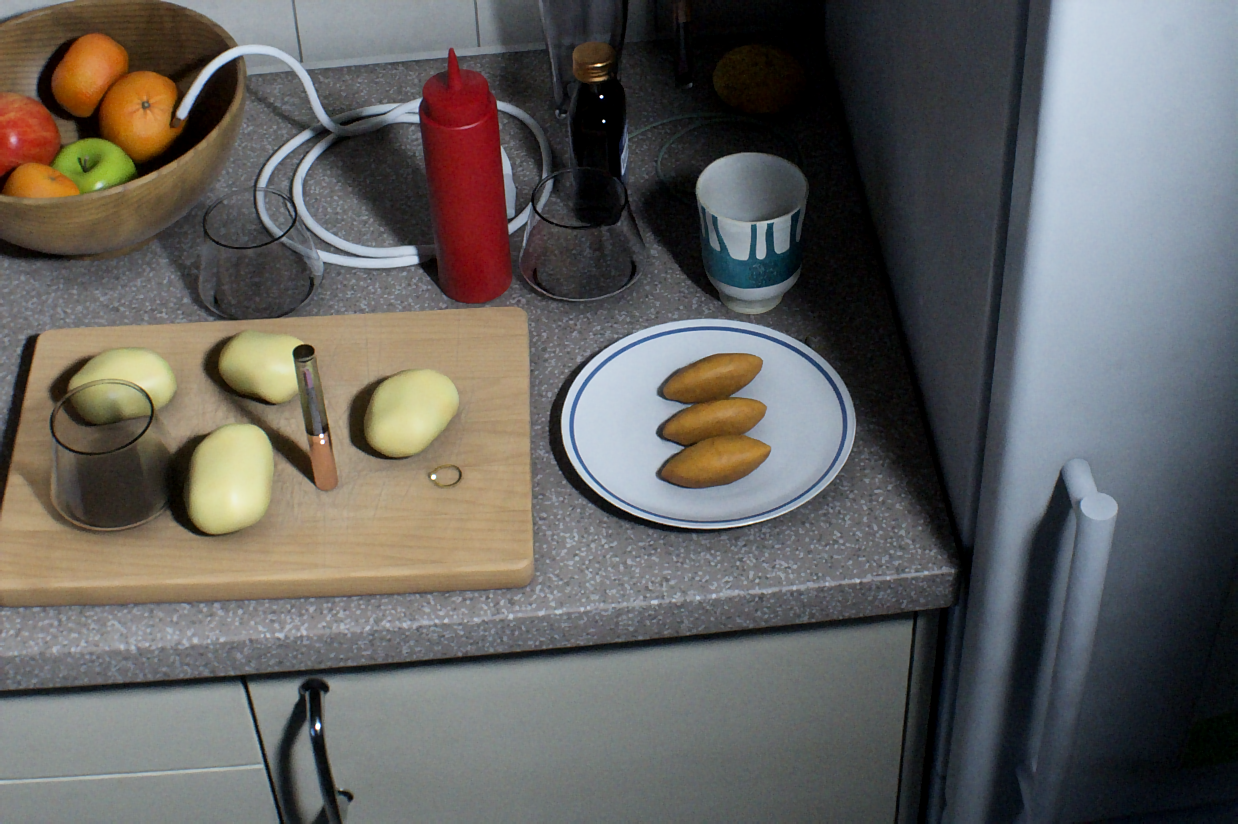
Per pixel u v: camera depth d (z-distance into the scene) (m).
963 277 1.370
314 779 1.537
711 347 1.571
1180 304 1.235
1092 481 1.292
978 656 1.424
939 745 1.587
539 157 1.755
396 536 1.418
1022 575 1.367
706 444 1.464
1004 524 1.336
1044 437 1.289
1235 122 1.155
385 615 1.395
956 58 1.334
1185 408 1.290
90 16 1.731
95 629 1.382
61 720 1.465
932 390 1.506
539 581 1.418
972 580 1.418
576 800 1.590
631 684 1.511
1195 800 1.562
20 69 1.721
